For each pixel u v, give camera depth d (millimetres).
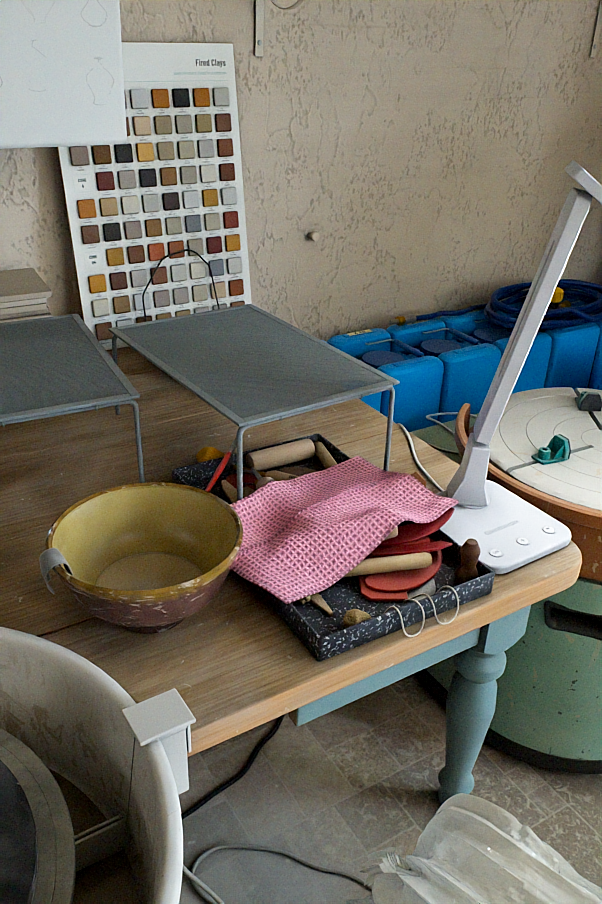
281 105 1513
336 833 1147
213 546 848
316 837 1140
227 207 1488
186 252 1472
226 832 1143
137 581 827
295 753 1268
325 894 1067
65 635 797
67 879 560
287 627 817
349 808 1183
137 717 638
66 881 559
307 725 1318
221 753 1263
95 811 713
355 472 1033
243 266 1540
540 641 1142
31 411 927
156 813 589
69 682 704
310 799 1195
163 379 1345
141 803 638
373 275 1803
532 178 1930
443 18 1616
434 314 1783
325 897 1064
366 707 1356
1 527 955
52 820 601
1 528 954
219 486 1045
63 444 1139
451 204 1834
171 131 1388
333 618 826
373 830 1153
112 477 1064
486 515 988
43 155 1331
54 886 556
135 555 865
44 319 1194
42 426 1184
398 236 1793
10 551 915
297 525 904
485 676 1025
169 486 869
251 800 1190
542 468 1104
